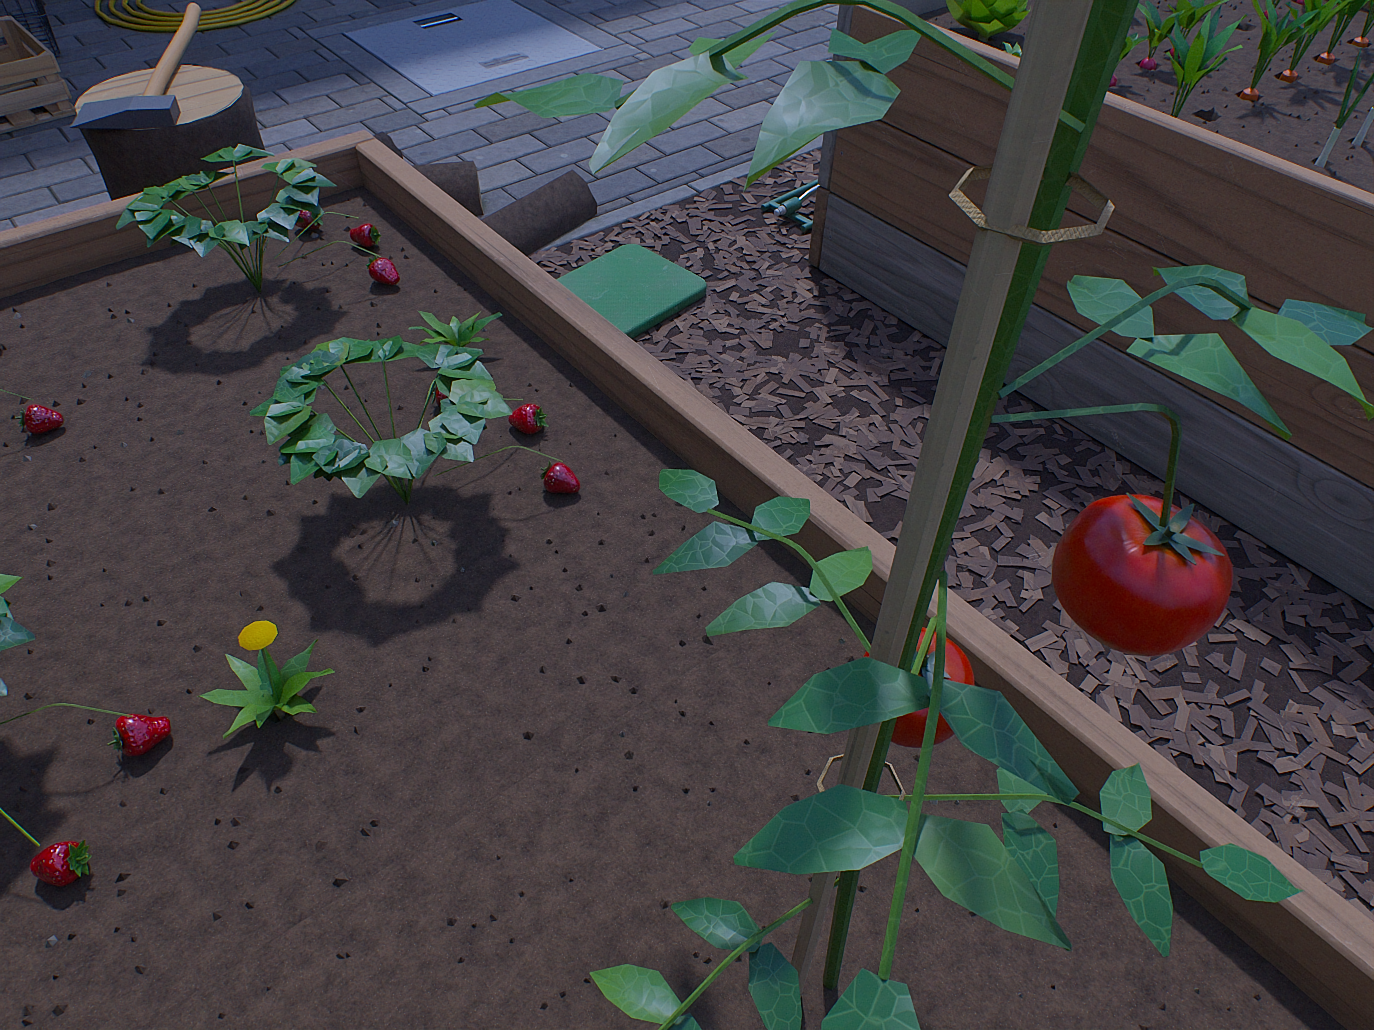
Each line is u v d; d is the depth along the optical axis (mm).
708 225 2323
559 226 2261
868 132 1897
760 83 2911
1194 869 677
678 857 704
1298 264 1384
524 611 862
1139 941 667
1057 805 739
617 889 686
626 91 2854
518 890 685
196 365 1098
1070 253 1664
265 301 1189
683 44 3116
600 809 730
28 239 1169
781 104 248
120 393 1062
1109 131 1516
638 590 880
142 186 1851
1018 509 1667
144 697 792
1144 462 1730
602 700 798
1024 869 461
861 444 1778
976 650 764
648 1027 625
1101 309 337
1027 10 1782
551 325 1107
